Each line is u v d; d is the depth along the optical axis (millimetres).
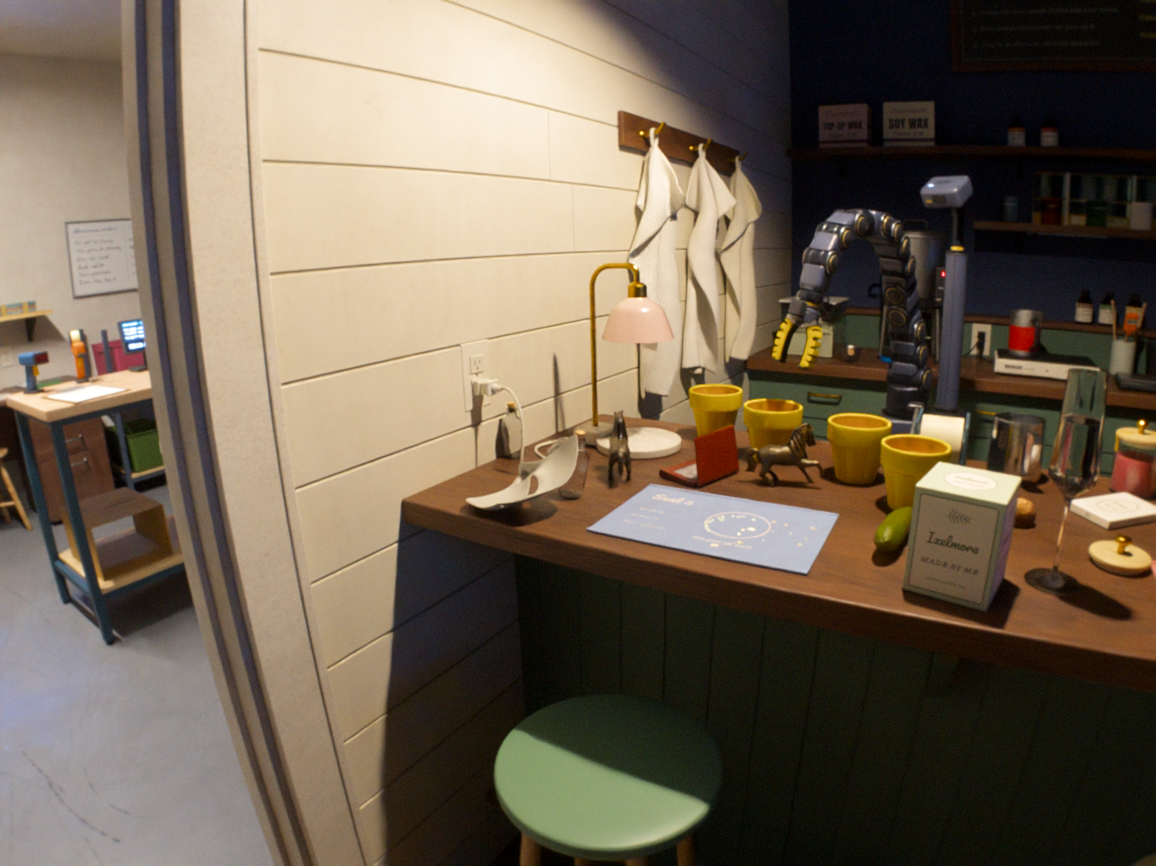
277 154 790
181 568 2428
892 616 677
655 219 1534
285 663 869
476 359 1167
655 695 1225
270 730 873
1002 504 625
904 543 834
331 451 928
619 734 917
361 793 1028
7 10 2483
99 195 3689
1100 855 825
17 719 1719
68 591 2448
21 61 3109
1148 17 1819
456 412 1145
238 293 759
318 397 899
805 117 2617
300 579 879
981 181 2314
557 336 1376
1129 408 1767
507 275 1217
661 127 1519
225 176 720
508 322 1236
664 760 859
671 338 1210
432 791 1184
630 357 1651
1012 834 902
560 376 1401
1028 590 688
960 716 919
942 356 1471
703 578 794
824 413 2322
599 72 1391
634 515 961
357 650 1006
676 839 738
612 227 1511
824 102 2560
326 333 898
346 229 902
